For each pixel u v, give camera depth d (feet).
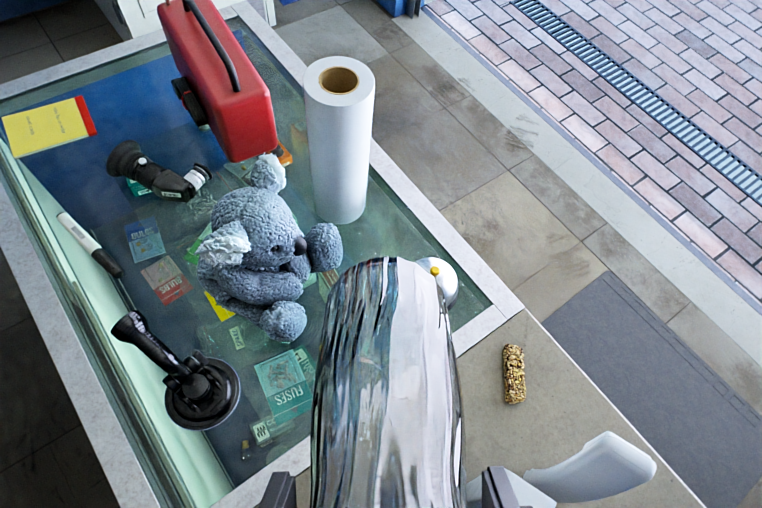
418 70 7.400
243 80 2.303
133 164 2.376
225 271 1.974
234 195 1.824
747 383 5.461
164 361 1.815
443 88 7.262
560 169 6.705
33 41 7.035
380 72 7.313
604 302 5.769
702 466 4.977
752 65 8.127
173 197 2.420
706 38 8.374
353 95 1.802
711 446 5.080
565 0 8.544
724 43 8.344
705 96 7.663
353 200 2.331
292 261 2.189
